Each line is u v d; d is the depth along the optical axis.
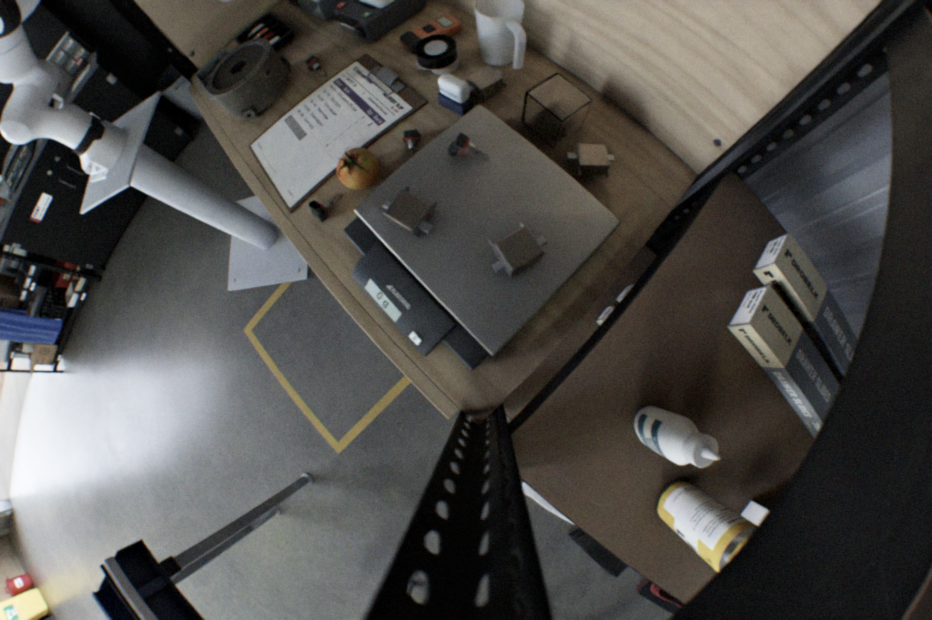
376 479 1.287
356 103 0.540
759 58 0.257
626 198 0.496
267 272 1.447
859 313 0.566
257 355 1.393
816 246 0.607
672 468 0.369
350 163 0.465
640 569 0.343
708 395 0.383
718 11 0.250
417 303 0.444
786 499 0.059
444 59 0.476
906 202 0.064
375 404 1.344
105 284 1.509
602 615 1.118
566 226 0.445
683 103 0.411
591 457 0.378
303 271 1.440
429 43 0.481
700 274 0.412
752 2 0.206
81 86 0.713
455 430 0.353
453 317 0.443
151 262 1.510
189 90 0.596
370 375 1.365
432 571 0.121
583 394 0.392
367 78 0.550
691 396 0.384
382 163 0.519
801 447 0.357
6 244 0.665
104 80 0.821
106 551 1.135
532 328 0.467
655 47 0.368
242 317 1.427
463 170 0.464
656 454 0.374
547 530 1.225
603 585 1.155
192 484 1.278
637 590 1.128
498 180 0.459
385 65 0.560
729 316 0.400
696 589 0.327
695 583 0.330
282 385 1.366
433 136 0.524
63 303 1.312
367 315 0.478
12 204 0.625
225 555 1.201
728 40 0.272
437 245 0.446
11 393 1.382
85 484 1.242
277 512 1.251
